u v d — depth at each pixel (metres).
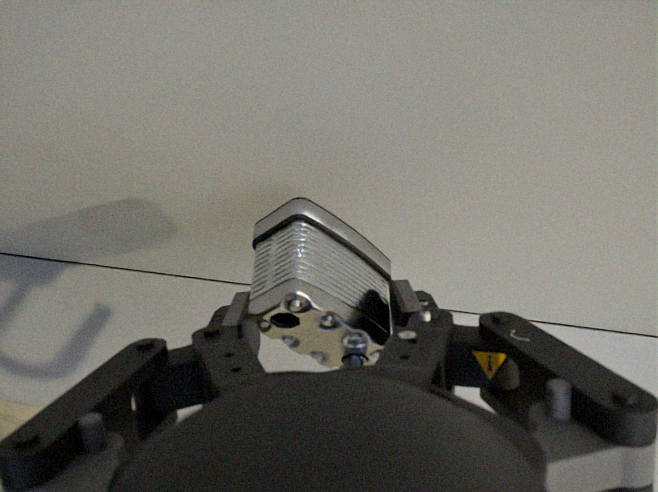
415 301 0.182
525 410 0.141
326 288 0.184
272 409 0.072
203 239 0.319
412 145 0.195
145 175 0.252
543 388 0.132
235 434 0.068
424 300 0.194
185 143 0.219
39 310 0.399
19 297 0.404
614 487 0.113
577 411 0.120
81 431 0.123
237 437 0.067
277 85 0.175
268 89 0.178
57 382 0.378
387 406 0.072
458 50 0.149
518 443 0.104
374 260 0.212
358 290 0.197
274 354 0.372
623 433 0.110
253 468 0.060
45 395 0.376
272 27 0.152
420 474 0.060
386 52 0.154
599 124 0.168
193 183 0.252
